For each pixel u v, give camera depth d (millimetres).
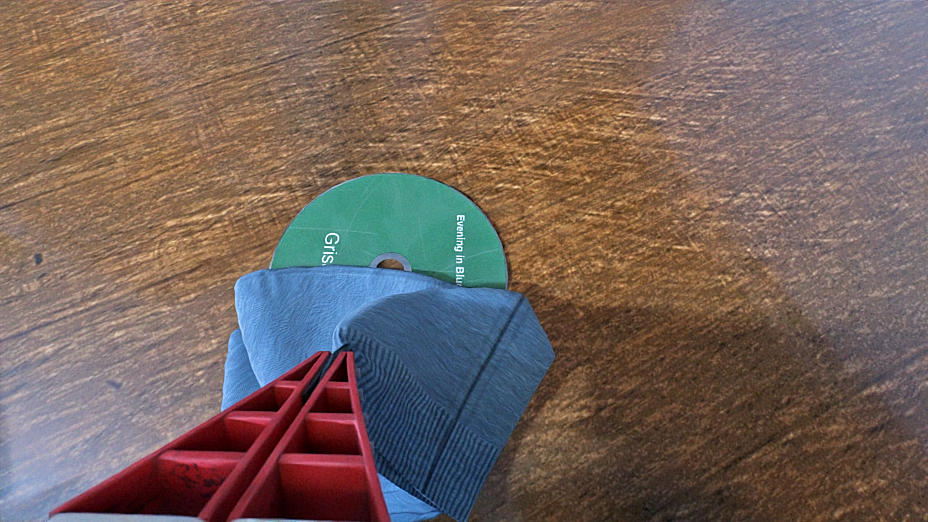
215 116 254
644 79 283
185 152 243
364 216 230
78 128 247
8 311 203
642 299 221
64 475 178
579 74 282
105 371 195
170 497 93
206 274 215
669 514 182
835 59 299
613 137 262
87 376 193
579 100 273
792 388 206
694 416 199
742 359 210
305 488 90
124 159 240
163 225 225
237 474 84
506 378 188
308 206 231
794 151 264
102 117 250
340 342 140
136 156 241
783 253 235
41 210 225
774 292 226
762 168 258
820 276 231
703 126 269
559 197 243
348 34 287
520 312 198
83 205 227
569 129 263
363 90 268
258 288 199
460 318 190
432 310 186
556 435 193
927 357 215
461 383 182
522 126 262
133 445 183
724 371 208
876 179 259
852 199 252
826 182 256
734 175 255
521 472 186
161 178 236
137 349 199
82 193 230
